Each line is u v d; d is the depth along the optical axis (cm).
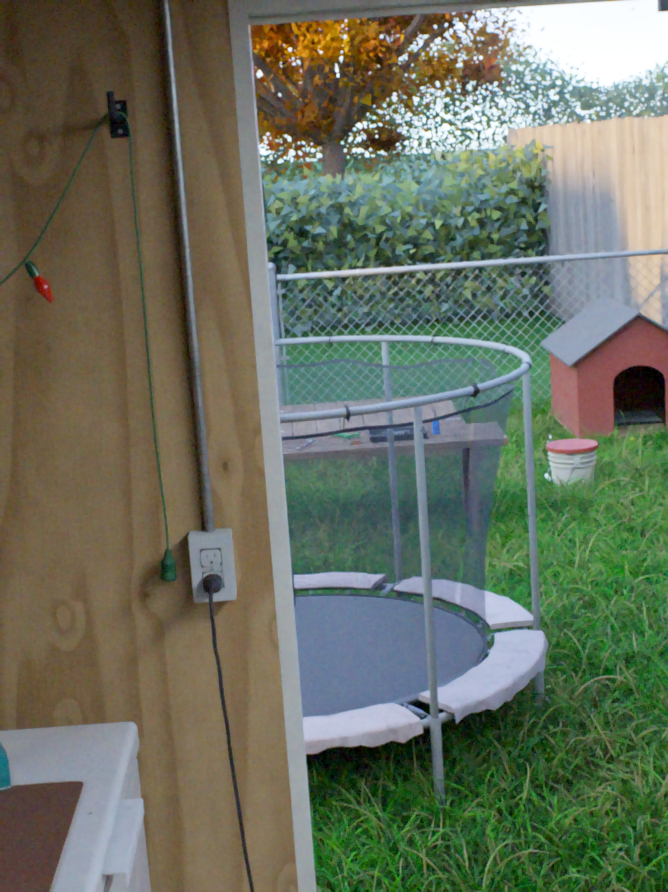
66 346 251.9
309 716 412.6
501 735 443.8
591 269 1264.4
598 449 807.2
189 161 246.6
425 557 392.0
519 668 429.5
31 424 254.3
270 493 257.8
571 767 416.1
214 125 245.5
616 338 845.7
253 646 263.0
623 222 1127.7
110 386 253.4
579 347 861.3
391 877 363.2
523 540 641.4
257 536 259.2
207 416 254.9
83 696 263.9
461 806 398.8
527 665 431.7
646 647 498.4
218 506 258.0
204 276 250.3
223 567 255.5
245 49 243.3
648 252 937.2
